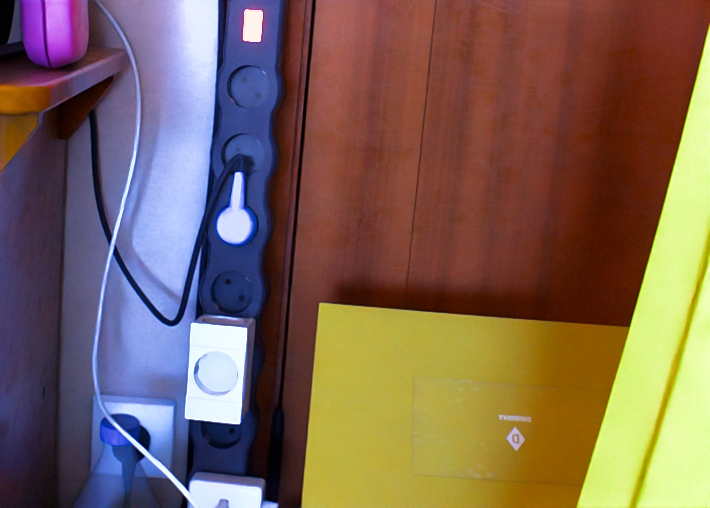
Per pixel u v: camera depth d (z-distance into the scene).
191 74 0.932
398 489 0.722
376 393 0.776
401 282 0.978
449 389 0.782
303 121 0.992
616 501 0.332
